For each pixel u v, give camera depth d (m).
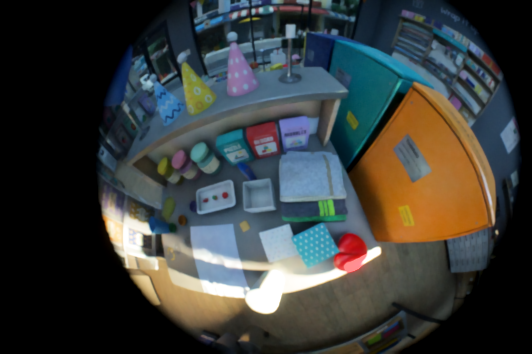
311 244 0.285
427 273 0.695
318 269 0.299
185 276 0.178
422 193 0.223
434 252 0.851
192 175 0.371
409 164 0.256
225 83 0.307
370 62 0.270
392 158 0.312
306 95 0.283
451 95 0.894
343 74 0.409
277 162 0.485
